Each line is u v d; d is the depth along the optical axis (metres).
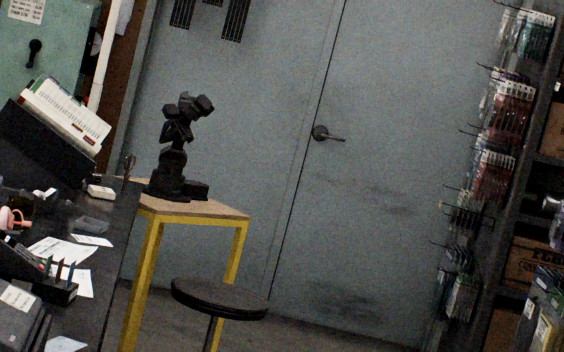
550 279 5.019
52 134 4.452
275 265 8.048
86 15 7.179
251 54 7.869
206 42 7.849
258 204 7.996
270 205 8.000
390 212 8.035
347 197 8.012
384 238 8.056
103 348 6.726
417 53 7.908
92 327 3.357
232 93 7.897
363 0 7.851
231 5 7.623
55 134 4.445
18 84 7.216
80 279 3.737
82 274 3.794
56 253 3.939
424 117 7.963
